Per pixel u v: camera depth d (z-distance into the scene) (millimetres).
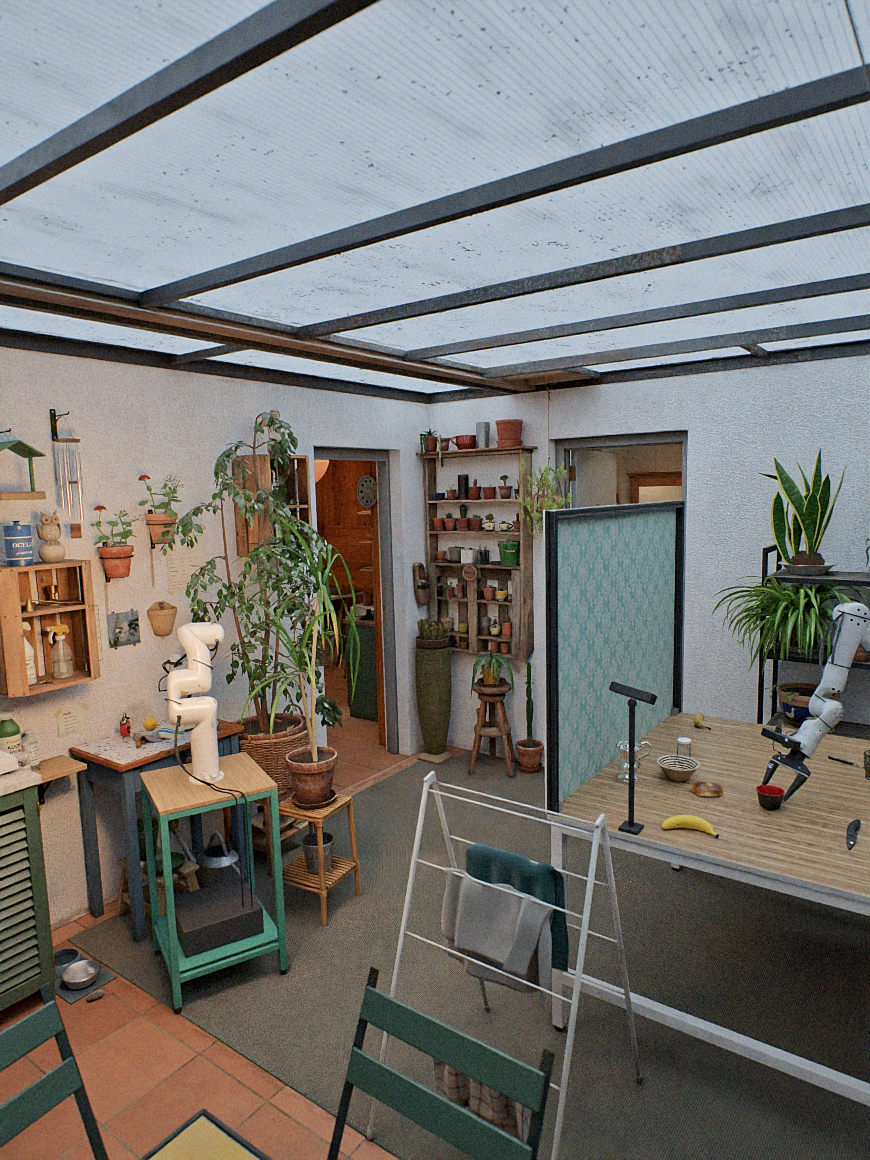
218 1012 2584
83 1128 2125
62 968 2800
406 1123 2110
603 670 2687
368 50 1101
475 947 2035
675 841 2162
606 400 4260
